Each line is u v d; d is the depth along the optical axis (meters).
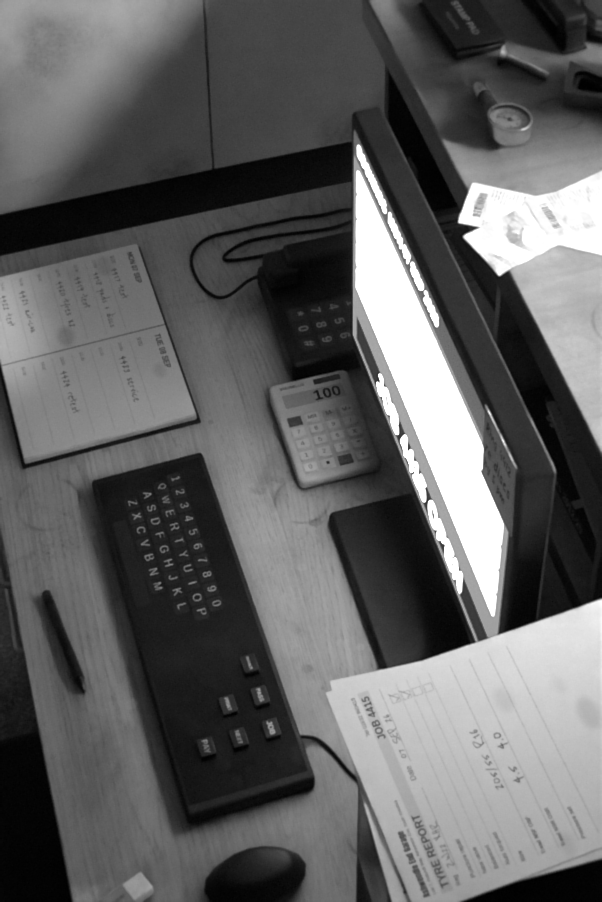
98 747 1.732
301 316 2.101
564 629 1.446
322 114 3.267
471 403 1.502
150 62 3.082
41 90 3.056
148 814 1.678
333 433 1.987
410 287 1.634
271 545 1.903
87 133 3.146
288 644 1.813
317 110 3.257
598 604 1.461
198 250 2.234
